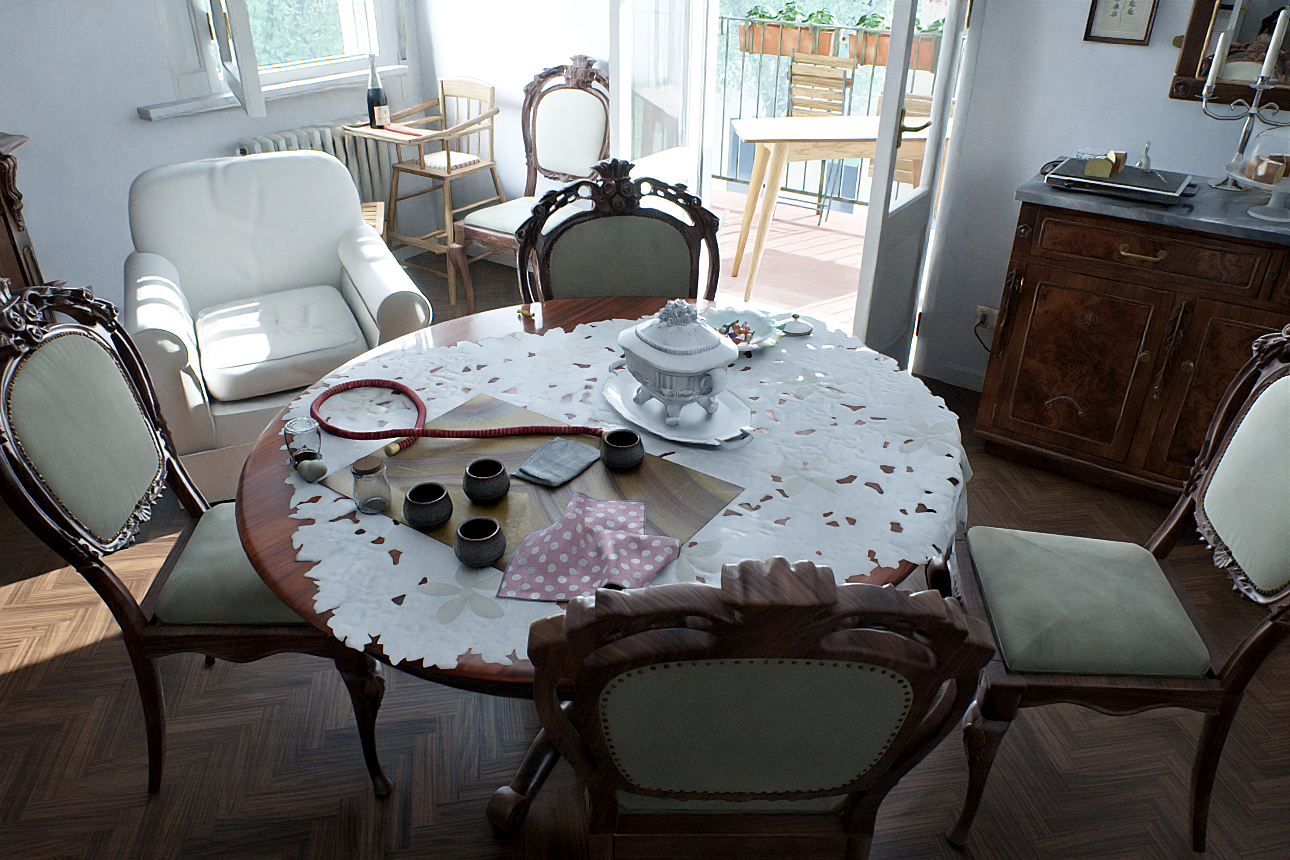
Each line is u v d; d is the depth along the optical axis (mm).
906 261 3398
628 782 1285
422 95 4733
